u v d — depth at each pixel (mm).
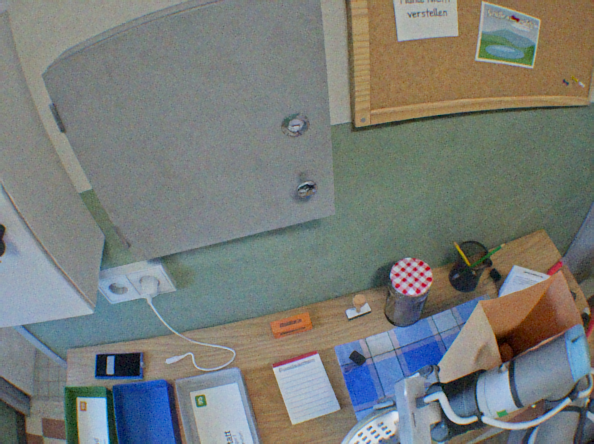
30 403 1379
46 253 346
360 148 538
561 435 226
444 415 326
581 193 822
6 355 1300
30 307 398
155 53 295
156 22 271
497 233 823
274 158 424
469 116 532
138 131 352
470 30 399
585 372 221
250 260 669
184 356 748
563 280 443
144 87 317
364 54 405
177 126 362
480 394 307
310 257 702
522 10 369
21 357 1451
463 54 429
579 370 224
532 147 620
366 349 729
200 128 371
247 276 702
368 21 377
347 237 684
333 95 462
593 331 620
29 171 327
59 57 289
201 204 448
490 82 471
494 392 294
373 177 588
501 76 465
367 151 545
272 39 316
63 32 291
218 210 462
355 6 354
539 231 871
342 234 675
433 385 382
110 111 324
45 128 373
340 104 475
